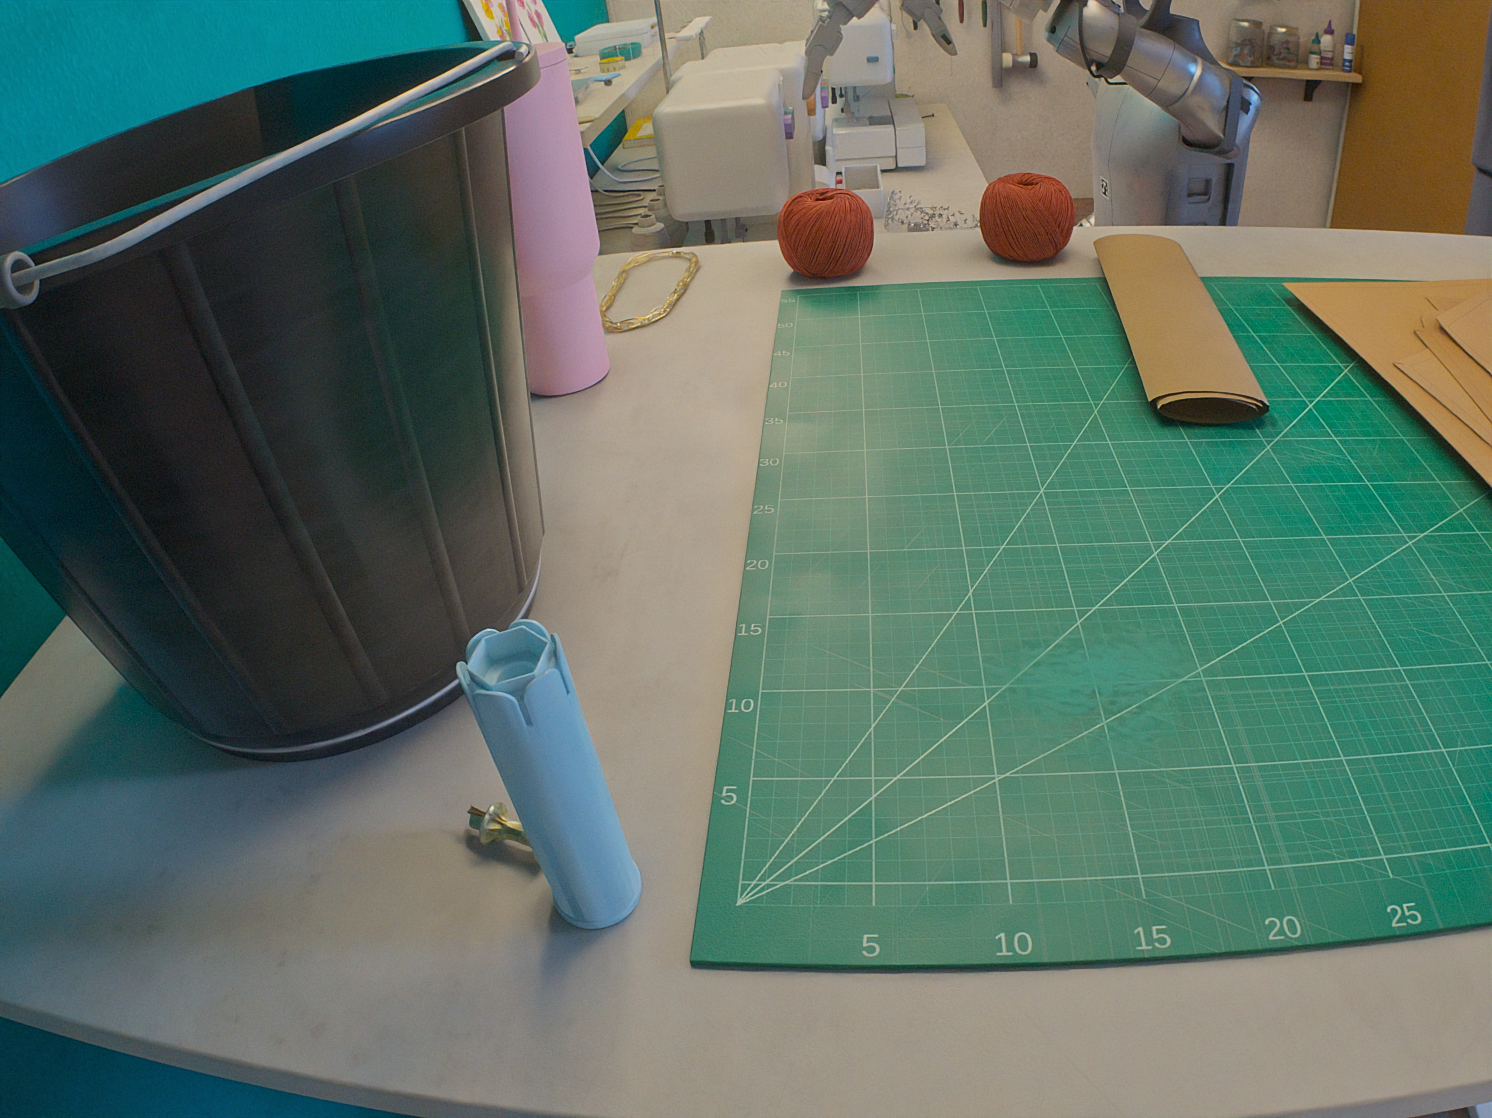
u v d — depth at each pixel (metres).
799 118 1.138
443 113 0.281
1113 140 1.006
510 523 0.427
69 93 0.576
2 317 0.239
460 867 0.367
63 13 0.556
